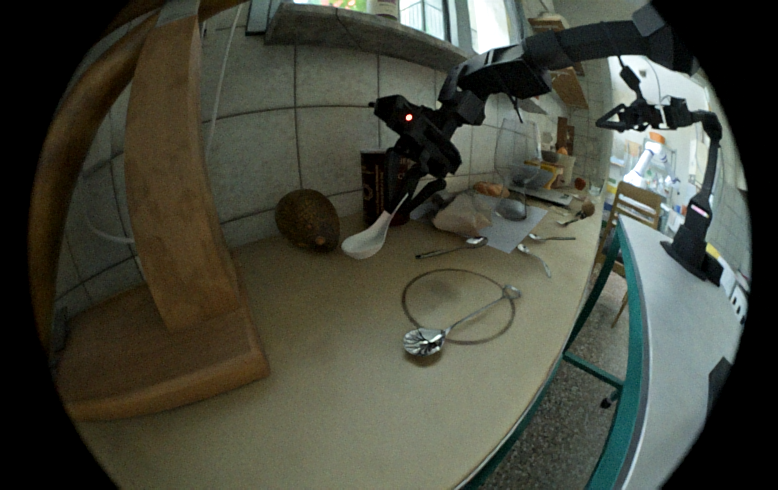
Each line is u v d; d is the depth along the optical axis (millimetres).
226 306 129
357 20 178
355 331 161
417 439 88
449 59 310
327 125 314
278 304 185
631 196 804
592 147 1041
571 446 484
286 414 97
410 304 188
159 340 94
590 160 1099
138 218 73
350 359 138
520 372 118
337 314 177
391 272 232
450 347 145
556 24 428
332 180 358
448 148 267
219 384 91
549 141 847
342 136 337
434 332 154
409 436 90
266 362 113
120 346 73
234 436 76
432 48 267
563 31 90
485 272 227
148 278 86
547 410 700
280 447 78
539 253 262
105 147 91
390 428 95
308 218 237
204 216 104
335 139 332
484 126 551
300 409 102
